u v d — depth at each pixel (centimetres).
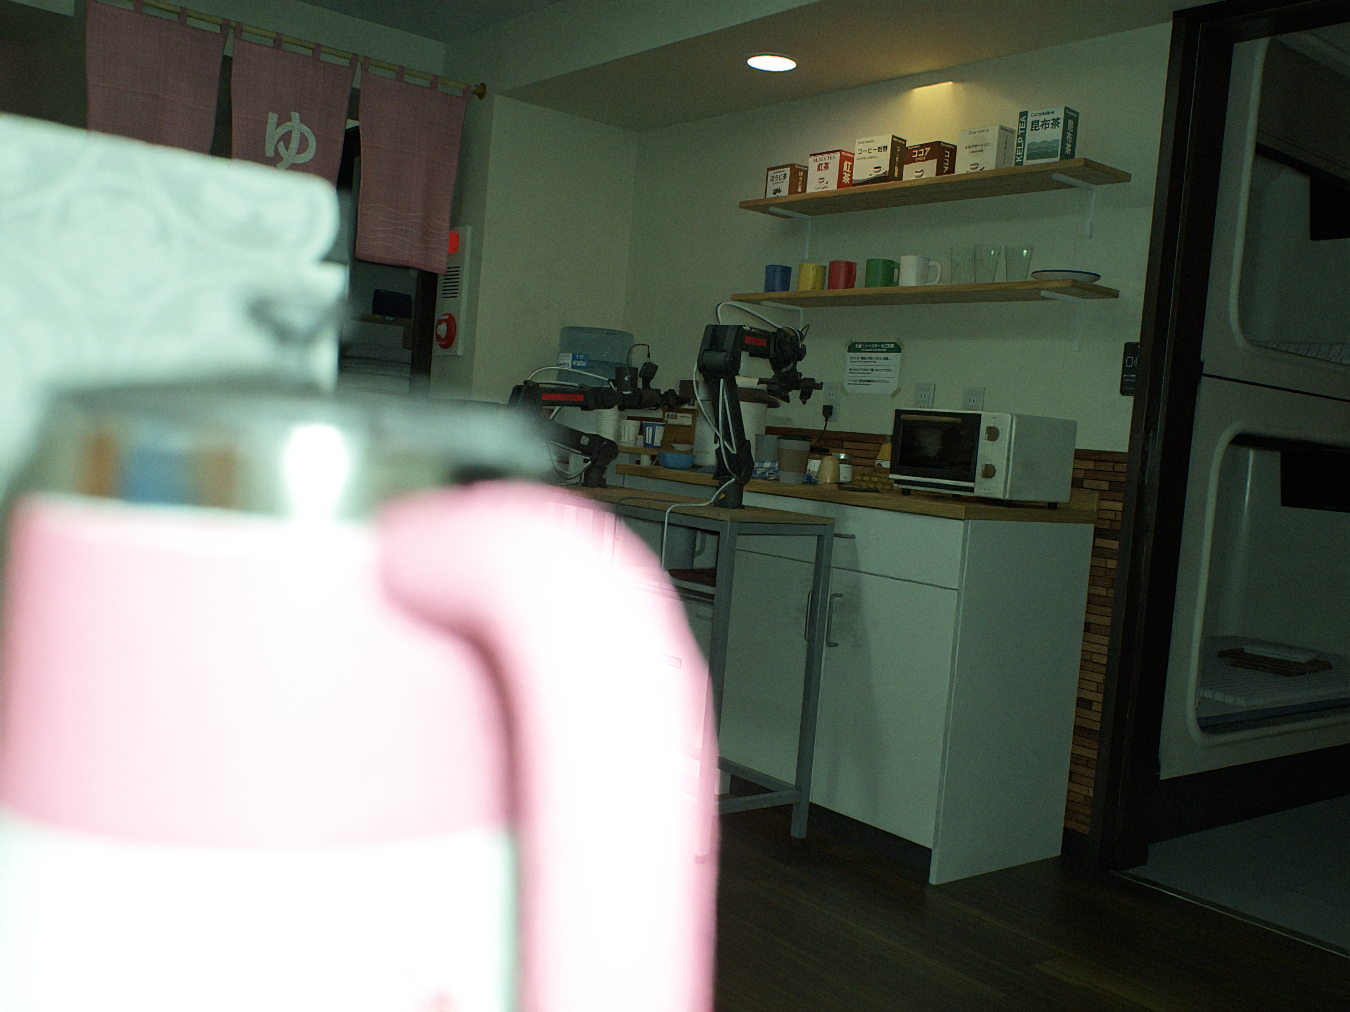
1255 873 317.0
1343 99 365.4
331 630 22.4
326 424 22.3
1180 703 330.1
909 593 294.1
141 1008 21.4
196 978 21.5
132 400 22.2
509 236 437.2
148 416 22.2
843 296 358.8
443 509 21.5
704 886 274.9
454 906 23.7
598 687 17.6
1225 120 306.9
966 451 332.5
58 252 51.4
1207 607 524.6
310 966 22.0
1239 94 320.3
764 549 331.8
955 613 284.0
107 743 22.2
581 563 18.6
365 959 22.4
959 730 288.5
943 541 287.0
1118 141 315.1
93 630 22.4
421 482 23.1
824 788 312.7
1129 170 312.5
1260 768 368.2
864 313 378.2
